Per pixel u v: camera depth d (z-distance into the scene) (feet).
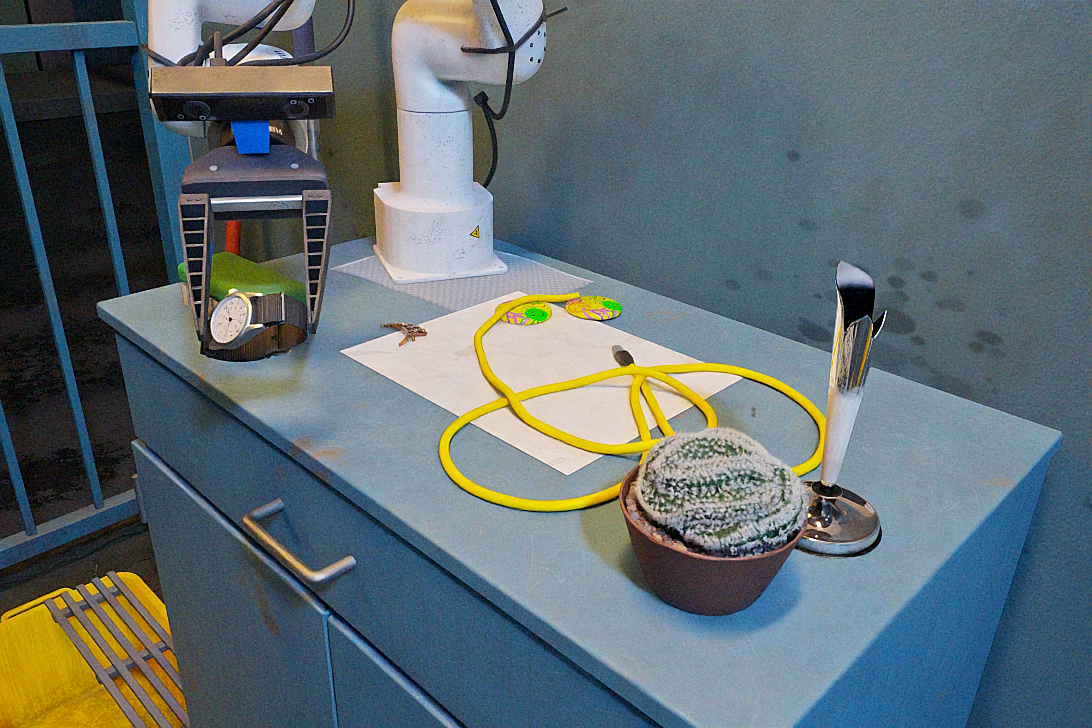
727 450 1.627
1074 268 2.188
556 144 3.300
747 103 2.689
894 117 2.389
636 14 2.878
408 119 2.997
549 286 3.111
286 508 2.306
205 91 2.013
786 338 2.752
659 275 3.135
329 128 4.345
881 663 1.711
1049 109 2.124
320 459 2.063
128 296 2.944
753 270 2.851
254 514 2.259
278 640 2.644
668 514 1.523
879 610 1.632
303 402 2.306
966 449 2.165
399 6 3.702
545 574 1.703
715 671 1.486
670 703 1.423
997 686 2.675
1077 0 2.020
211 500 2.697
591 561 1.742
